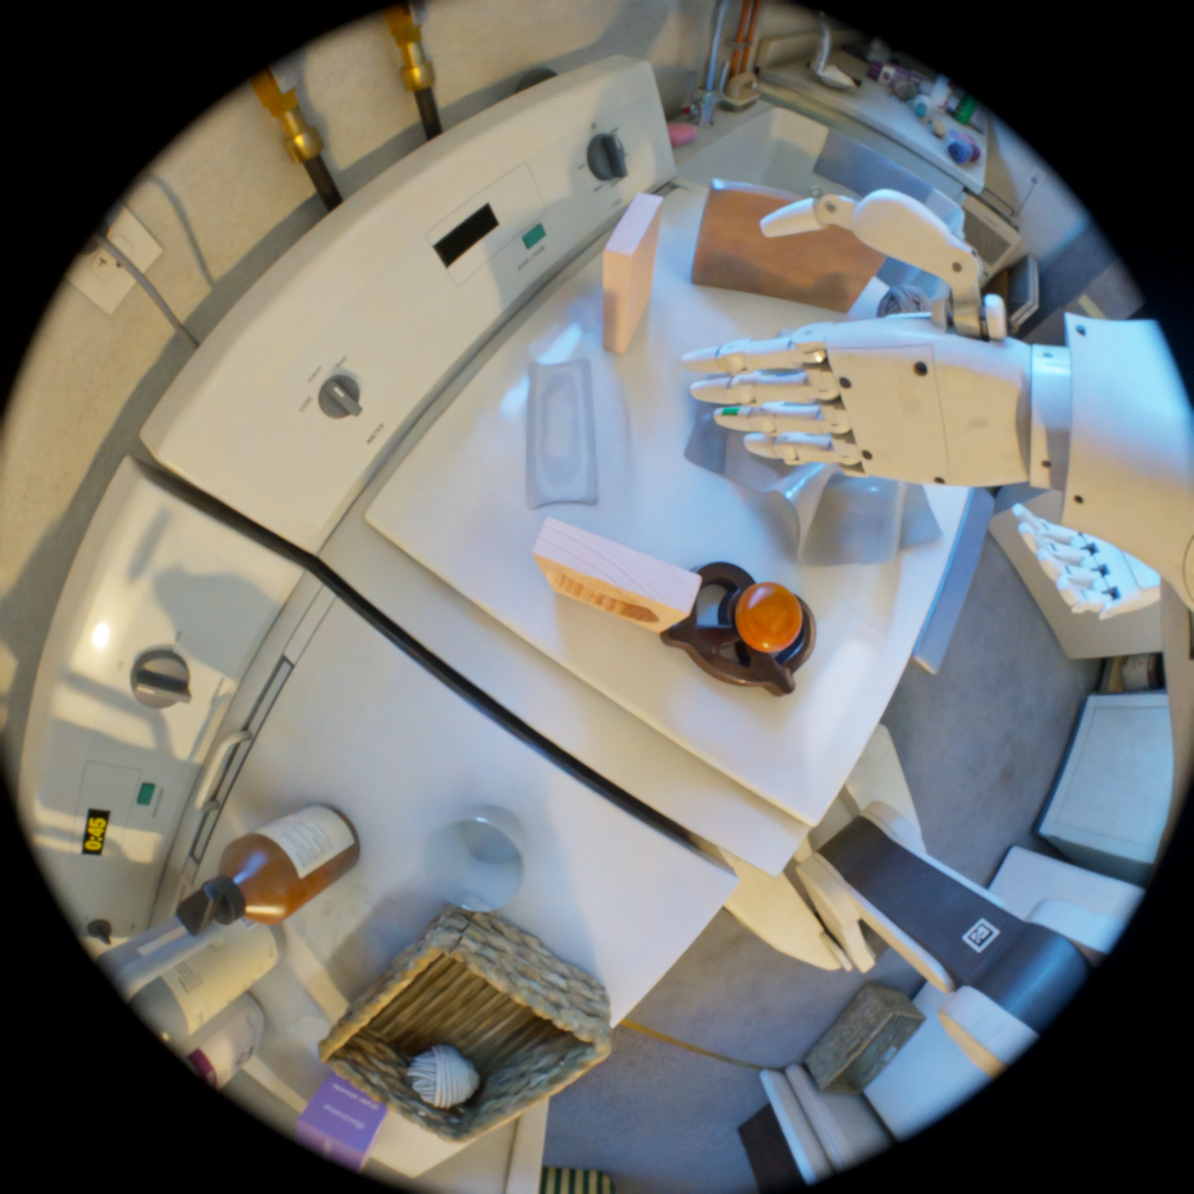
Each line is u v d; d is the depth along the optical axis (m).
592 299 0.404
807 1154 0.582
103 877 0.246
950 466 0.149
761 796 0.337
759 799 0.352
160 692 0.267
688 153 0.558
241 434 0.271
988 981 0.271
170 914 0.316
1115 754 0.912
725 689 0.345
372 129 0.270
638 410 0.383
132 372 0.237
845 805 0.921
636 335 0.397
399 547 0.386
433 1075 0.246
